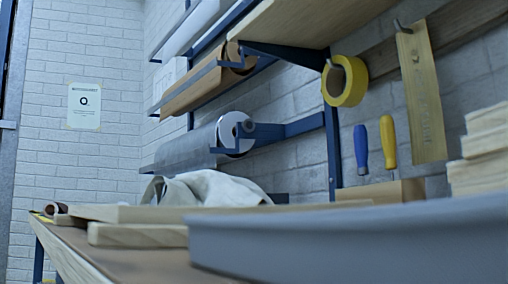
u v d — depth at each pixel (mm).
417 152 630
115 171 2748
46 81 2905
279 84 1294
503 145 279
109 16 3143
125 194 2701
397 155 758
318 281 118
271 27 955
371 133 852
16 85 2858
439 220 74
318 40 1004
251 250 163
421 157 618
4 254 2456
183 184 991
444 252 73
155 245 345
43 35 3021
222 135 1203
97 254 286
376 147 827
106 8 3163
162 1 2747
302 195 1077
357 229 105
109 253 297
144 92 2937
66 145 2768
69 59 2983
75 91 2906
